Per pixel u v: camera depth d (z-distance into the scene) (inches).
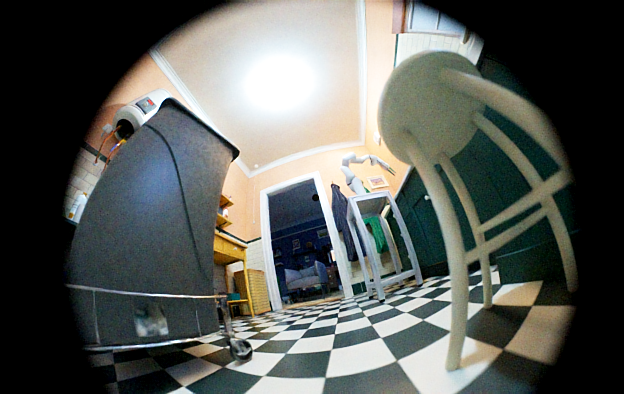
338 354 12.21
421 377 4.48
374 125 66.78
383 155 77.09
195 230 11.14
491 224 4.86
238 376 7.77
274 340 20.18
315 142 93.04
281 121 67.16
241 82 29.34
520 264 3.86
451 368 3.46
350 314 30.93
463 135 5.35
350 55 23.49
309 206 186.44
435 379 3.62
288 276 107.74
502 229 6.42
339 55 23.92
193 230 10.86
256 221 91.91
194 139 9.89
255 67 23.35
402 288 42.72
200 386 4.36
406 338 10.69
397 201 49.52
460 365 3.29
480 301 7.89
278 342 19.01
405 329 12.88
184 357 8.13
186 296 8.19
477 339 4.05
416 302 21.24
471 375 2.05
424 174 6.15
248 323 38.43
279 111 58.85
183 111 6.28
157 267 6.11
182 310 7.45
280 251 209.13
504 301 4.42
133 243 3.89
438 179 5.53
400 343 10.26
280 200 157.99
